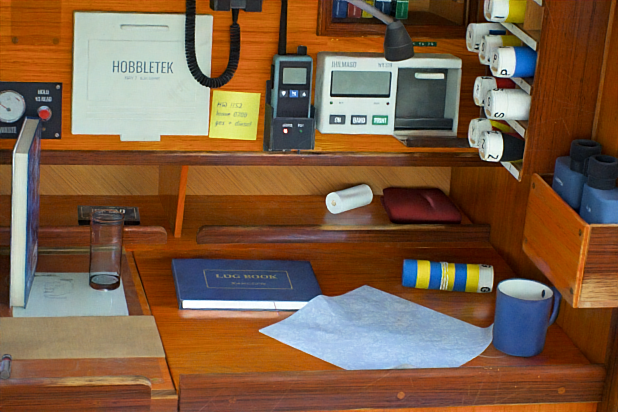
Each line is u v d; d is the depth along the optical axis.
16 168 2.305
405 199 2.860
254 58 2.538
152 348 2.289
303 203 2.894
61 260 2.565
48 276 2.502
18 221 2.333
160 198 2.846
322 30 2.537
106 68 2.458
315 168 2.929
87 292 2.458
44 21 2.451
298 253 2.672
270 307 2.451
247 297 2.447
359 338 2.380
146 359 2.263
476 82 2.407
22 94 2.467
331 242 2.727
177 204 2.663
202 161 2.548
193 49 2.465
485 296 2.569
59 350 2.259
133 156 2.522
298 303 2.456
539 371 2.279
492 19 2.349
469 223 2.868
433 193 2.911
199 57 2.488
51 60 2.468
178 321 2.388
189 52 2.464
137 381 2.149
